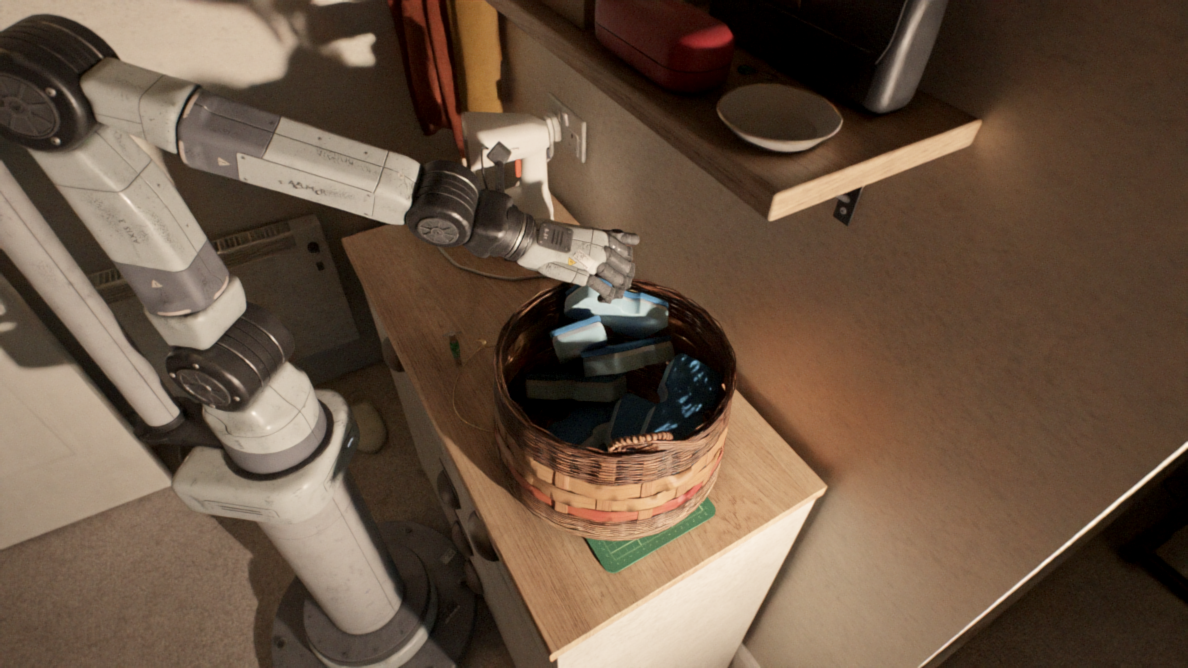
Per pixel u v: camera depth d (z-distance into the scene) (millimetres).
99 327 850
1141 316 500
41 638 1528
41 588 1611
